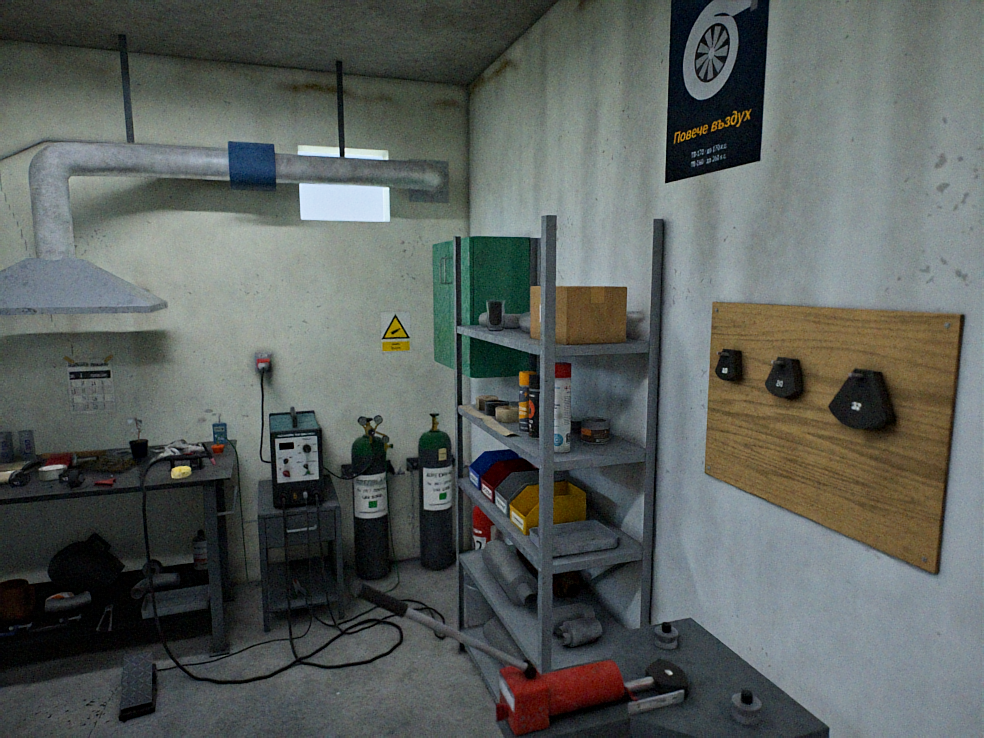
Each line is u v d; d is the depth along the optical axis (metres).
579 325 2.034
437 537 3.935
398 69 3.551
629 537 2.293
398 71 3.585
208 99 3.420
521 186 3.154
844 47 1.395
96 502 3.502
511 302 3.070
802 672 1.596
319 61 3.418
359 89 3.661
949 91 1.189
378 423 3.718
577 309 2.024
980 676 1.188
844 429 1.429
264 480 3.733
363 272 3.804
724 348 1.792
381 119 3.722
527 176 3.078
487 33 3.032
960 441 1.201
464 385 4.105
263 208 3.579
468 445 4.168
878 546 1.363
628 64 2.202
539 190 2.954
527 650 2.232
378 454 3.753
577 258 2.629
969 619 1.202
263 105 3.510
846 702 1.475
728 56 1.735
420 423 4.043
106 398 3.449
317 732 2.553
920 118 1.244
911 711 1.322
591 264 2.520
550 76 2.785
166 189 3.412
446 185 3.892
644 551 2.175
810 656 1.569
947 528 1.233
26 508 3.397
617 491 2.415
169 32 3.014
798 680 1.609
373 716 2.646
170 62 3.340
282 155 3.346
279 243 3.631
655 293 2.055
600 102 2.393
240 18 2.853
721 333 1.800
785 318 1.576
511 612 2.487
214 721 2.618
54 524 3.450
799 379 1.524
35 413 3.352
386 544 3.872
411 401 4.005
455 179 3.909
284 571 3.703
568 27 2.605
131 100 3.306
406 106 3.758
